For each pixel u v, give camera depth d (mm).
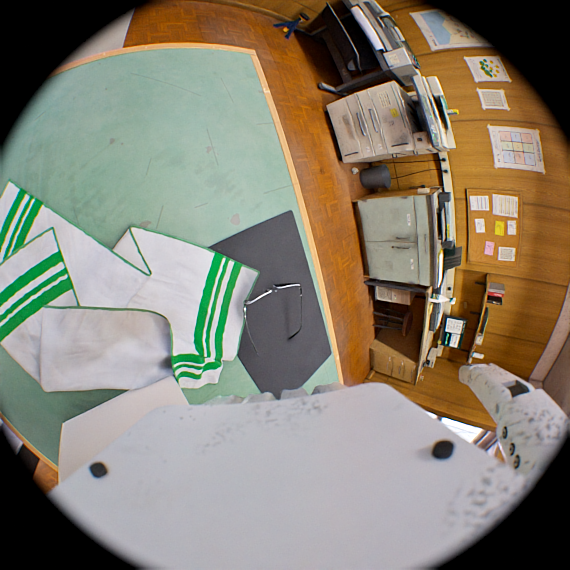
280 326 450
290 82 1201
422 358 2142
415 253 1664
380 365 2623
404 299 2045
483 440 2210
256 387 430
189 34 576
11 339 105
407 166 1817
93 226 197
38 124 79
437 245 1468
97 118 152
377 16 582
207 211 311
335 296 1916
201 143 277
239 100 298
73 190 164
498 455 947
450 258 1726
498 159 1040
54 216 151
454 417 1723
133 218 235
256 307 401
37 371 137
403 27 729
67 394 173
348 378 2402
